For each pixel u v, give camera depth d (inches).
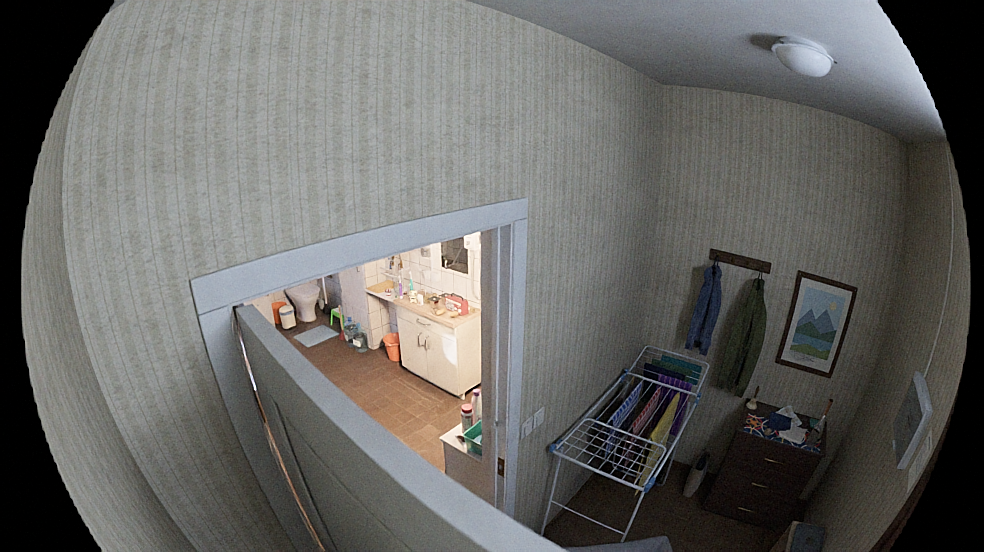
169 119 19.32
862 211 62.78
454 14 36.50
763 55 40.54
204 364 25.73
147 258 20.58
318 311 221.37
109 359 18.39
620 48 56.43
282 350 21.81
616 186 75.78
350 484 17.92
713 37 39.68
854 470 54.82
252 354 26.10
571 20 43.62
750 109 75.65
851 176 62.71
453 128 41.06
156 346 22.04
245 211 26.49
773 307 84.69
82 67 9.14
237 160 24.86
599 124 65.54
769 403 89.54
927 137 28.98
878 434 48.55
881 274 61.90
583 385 84.99
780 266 81.33
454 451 82.15
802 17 22.11
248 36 21.90
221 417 27.36
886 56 16.49
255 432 29.70
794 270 79.03
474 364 150.90
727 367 91.07
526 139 51.00
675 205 95.59
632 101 74.87
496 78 43.98
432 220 41.29
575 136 60.20
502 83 44.97
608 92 66.00
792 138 70.88
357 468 16.16
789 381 84.72
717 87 76.39
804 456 70.89
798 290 78.62
